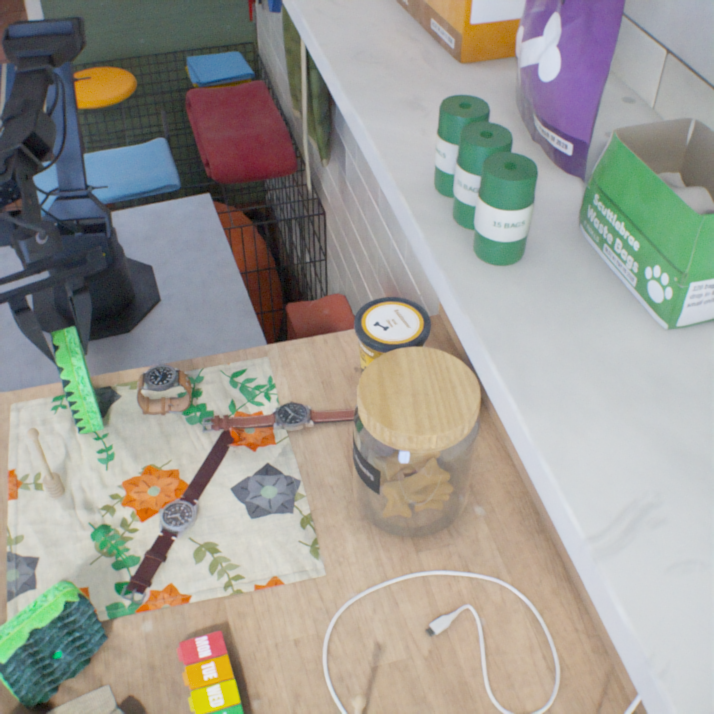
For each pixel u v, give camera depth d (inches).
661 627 12.20
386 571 34.43
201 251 57.25
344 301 68.09
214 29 98.11
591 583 13.28
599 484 14.14
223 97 78.78
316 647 31.98
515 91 24.05
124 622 32.64
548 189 20.61
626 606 12.47
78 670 30.95
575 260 18.57
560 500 14.01
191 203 61.39
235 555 34.89
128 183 73.07
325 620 32.82
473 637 32.27
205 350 50.29
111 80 86.82
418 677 31.09
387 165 21.34
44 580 33.88
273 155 74.09
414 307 40.71
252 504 36.77
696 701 11.35
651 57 23.43
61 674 30.37
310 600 33.45
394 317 40.16
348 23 27.82
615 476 14.26
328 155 65.61
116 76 87.50
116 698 30.36
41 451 34.96
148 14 94.77
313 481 37.76
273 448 39.06
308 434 39.74
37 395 41.44
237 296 53.86
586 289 17.85
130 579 33.72
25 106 39.62
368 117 23.14
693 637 12.07
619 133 17.74
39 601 28.70
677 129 18.21
